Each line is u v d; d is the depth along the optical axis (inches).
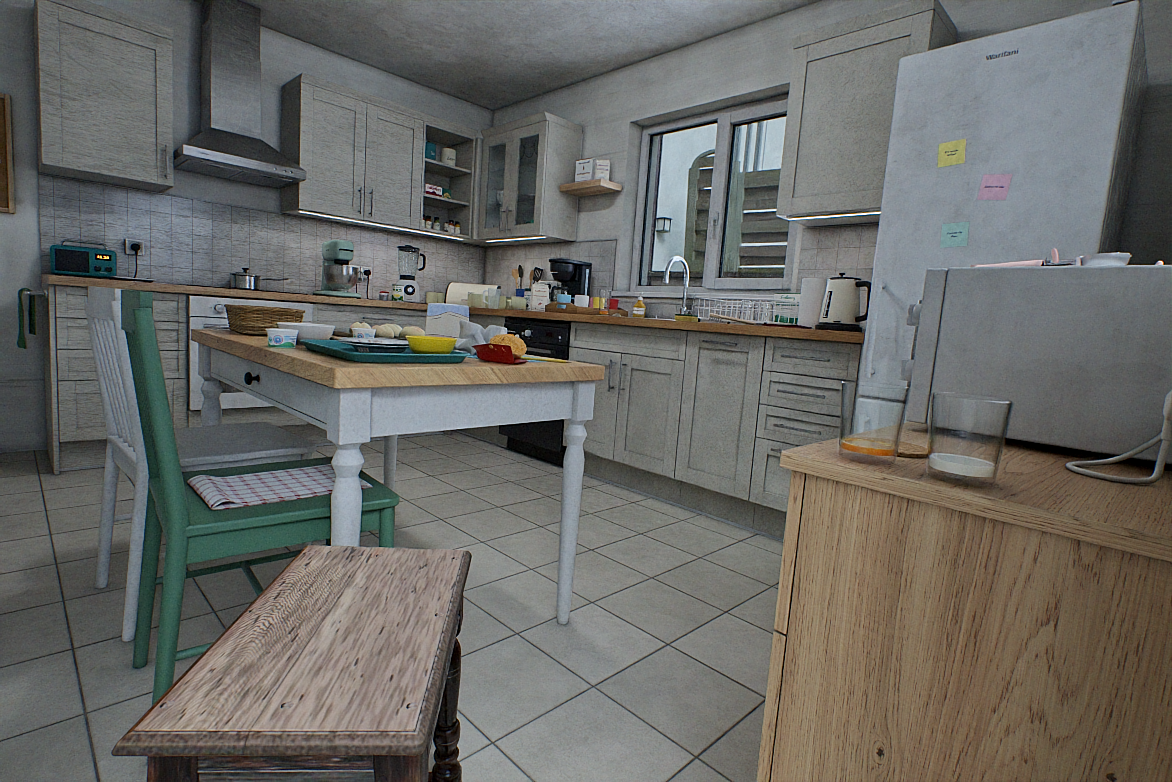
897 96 78.44
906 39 90.06
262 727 21.84
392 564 36.34
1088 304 32.03
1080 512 21.45
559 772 45.18
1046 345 33.37
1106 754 20.85
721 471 104.22
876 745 26.44
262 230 144.41
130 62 113.54
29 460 113.41
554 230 155.24
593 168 150.70
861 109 95.02
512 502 109.06
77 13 107.25
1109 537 20.34
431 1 122.25
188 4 128.78
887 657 26.00
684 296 132.10
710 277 135.58
